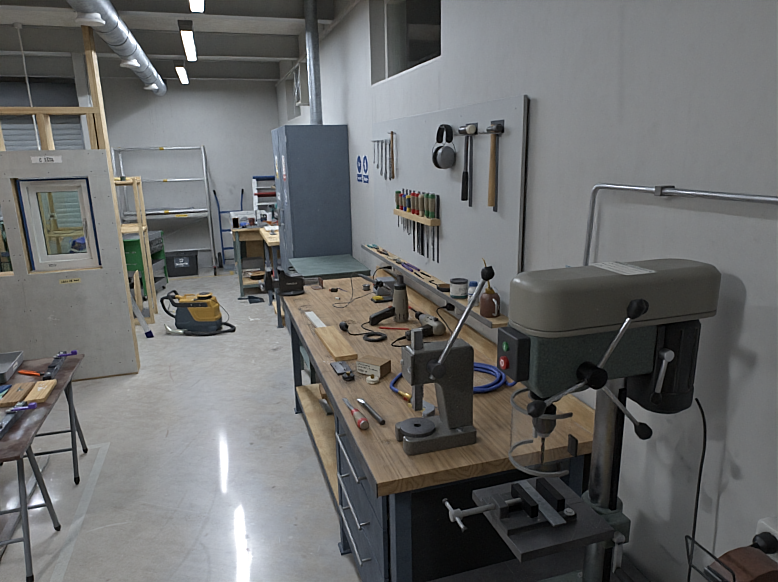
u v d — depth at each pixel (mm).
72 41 5569
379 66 3649
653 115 1369
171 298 5502
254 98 8470
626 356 1120
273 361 4783
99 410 3934
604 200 1571
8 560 2486
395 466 1533
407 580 1624
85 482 3068
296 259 4354
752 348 1170
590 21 1557
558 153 1758
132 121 8053
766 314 1132
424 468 1520
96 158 4121
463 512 1157
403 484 1482
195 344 5254
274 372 4543
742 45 1127
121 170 8085
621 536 1189
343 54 4296
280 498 2888
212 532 2641
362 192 4138
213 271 8492
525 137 1900
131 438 3535
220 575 2370
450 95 2492
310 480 3041
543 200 1863
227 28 5722
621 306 1066
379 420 1770
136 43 4514
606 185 1502
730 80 1160
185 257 8131
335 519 2714
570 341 1070
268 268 3388
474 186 2280
